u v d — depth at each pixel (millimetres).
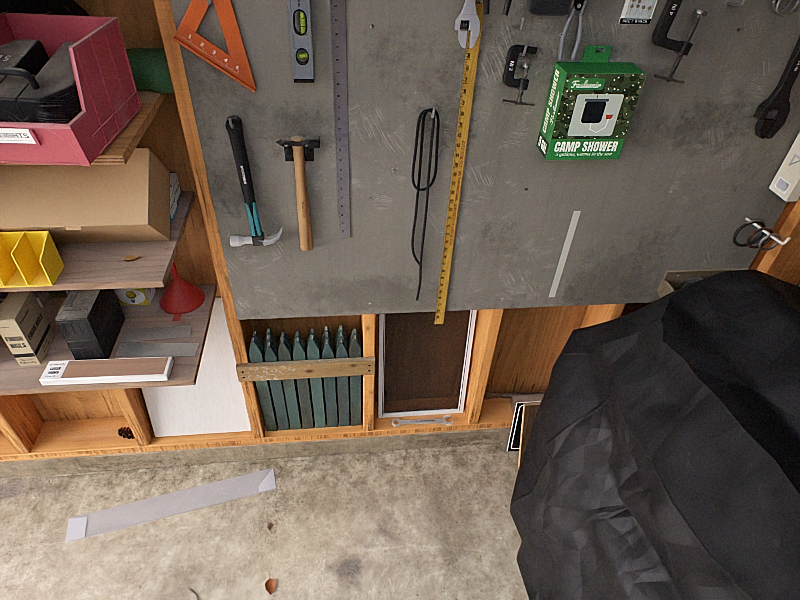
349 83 1162
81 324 1311
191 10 1030
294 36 1064
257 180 1288
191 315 1554
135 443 1936
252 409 1862
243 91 1149
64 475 1985
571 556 1415
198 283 1656
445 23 1105
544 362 2088
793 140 1379
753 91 1279
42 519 1857
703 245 1580
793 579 841
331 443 2045
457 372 1986
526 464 1848
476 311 1831
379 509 1937
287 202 1335
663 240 1551
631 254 1572
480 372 1867
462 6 1087
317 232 1403
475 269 1544
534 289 1621
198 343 1468
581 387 1450
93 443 1928
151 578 1727
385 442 2080
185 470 2022
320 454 2084
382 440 2069
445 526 1901
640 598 1170
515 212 1430
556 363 1551
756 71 1247
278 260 1447
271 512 1912
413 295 1583
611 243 1537
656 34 1125
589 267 1587
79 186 1124
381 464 2078
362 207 1368
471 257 1514
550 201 1420
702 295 1154
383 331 1832
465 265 1530
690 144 1354
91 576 1724
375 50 1124
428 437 2090
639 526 1247
